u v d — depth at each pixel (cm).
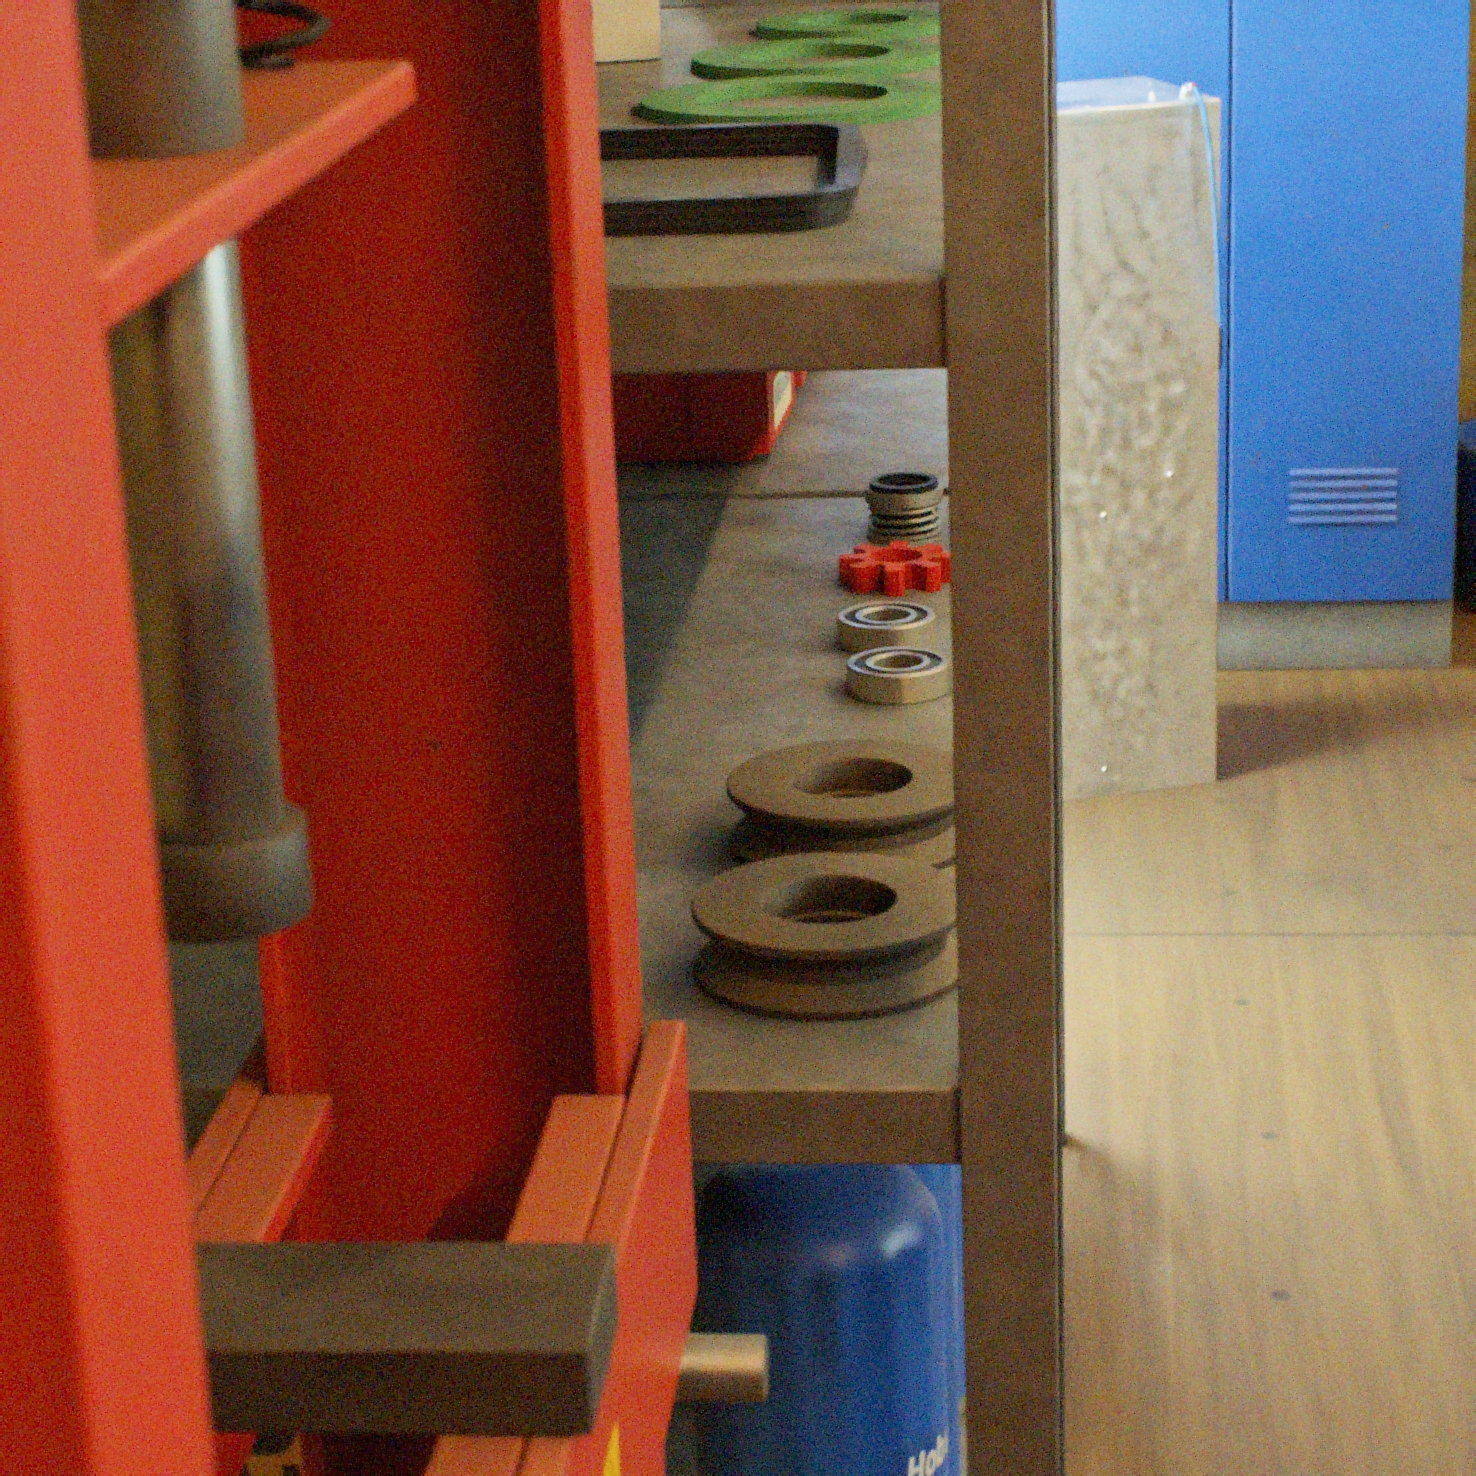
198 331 73.0
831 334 116.1
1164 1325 284.0
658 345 116.8
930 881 136.5
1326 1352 278.6
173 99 71.1
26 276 45.8
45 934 46.5
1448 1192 305.8
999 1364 127.5
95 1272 48.7
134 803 50.9
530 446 104.7
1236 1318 284.7
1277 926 369.2
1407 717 437.1
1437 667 456.6
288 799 106.3
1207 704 412.2
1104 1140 318.9
